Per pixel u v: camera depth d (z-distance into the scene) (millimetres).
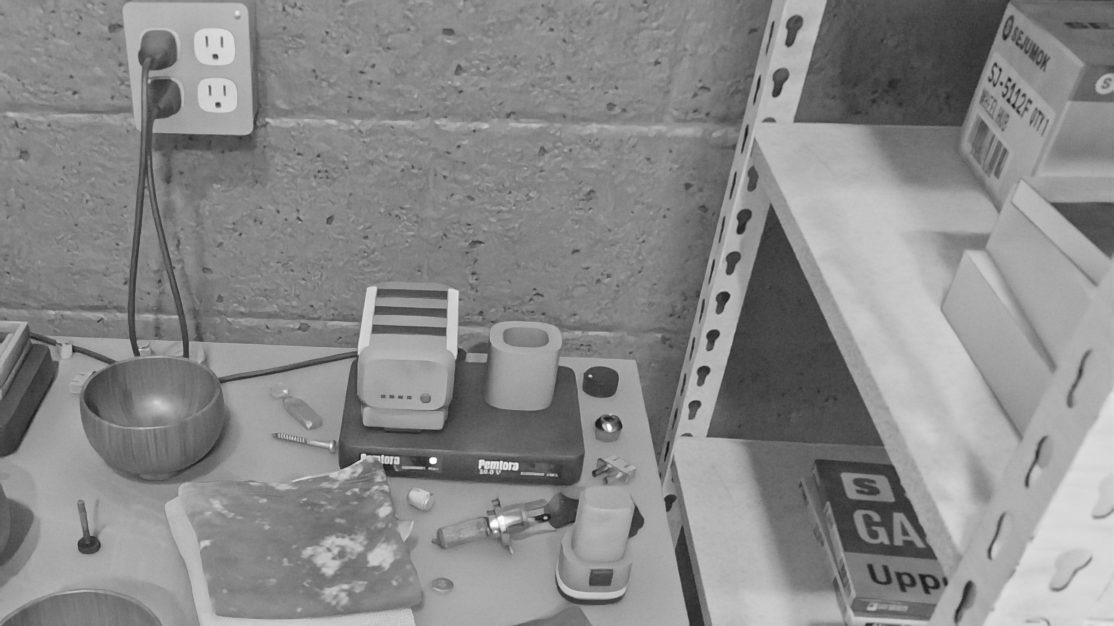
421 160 1047
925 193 813
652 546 892
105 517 934
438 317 934
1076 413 428
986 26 920
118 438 908
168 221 1117
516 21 959
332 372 1097
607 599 835
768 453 1106
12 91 1049
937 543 541
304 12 973
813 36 876
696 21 942
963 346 654
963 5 912
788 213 802
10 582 876
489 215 1075
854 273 724
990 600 482
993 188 798
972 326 644
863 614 914
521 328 975
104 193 1105
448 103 1010
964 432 590
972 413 603
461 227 1086
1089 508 441
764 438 1203
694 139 1006
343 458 957
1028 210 601
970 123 846
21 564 892
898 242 755
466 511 930
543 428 957
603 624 827
